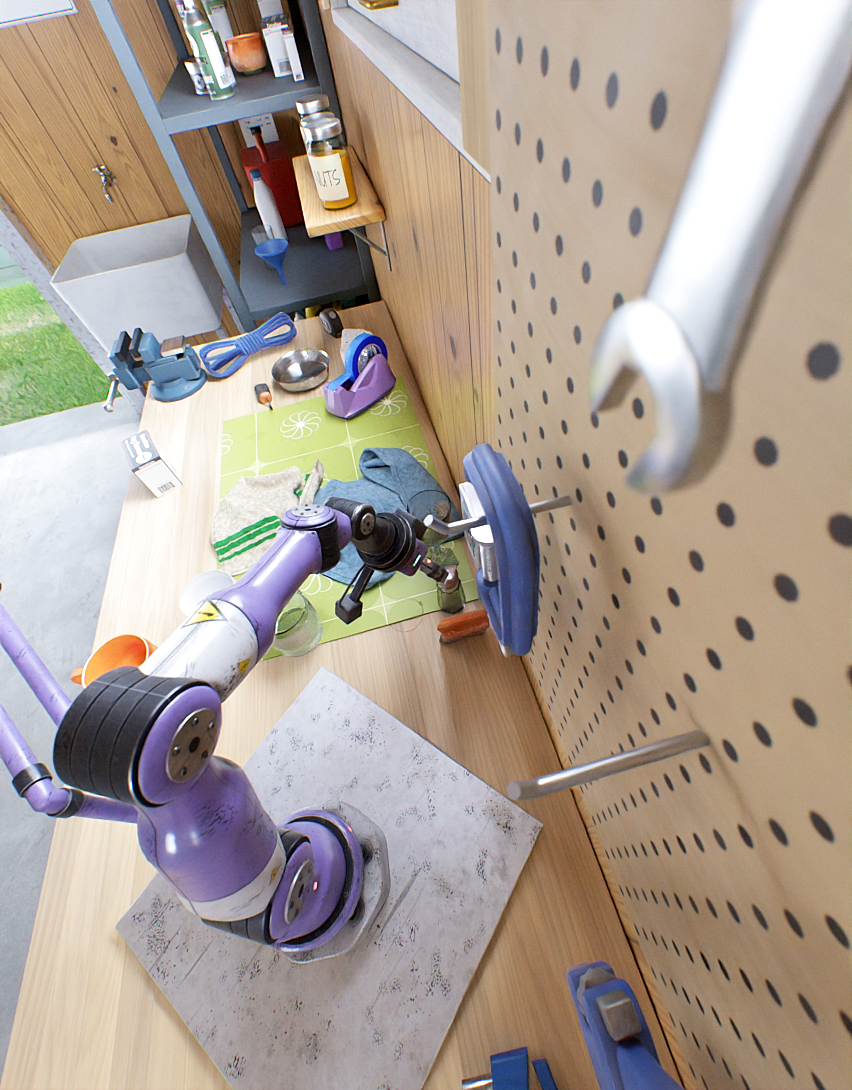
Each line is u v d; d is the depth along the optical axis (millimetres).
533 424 278
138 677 252
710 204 51
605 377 79
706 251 53
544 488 290
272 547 373
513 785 161
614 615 234
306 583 833
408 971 505
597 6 128
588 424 204
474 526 244
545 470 279
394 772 622
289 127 1996
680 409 63
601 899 536
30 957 564
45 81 1730
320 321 1373
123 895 591
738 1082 240
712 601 150
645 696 223
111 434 2659
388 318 1339
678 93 109
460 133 345
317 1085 463
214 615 295
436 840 572
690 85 106
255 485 966
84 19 1643
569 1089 455
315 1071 469
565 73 151
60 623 1933
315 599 812
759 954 182
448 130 370
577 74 145
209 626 288
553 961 510
